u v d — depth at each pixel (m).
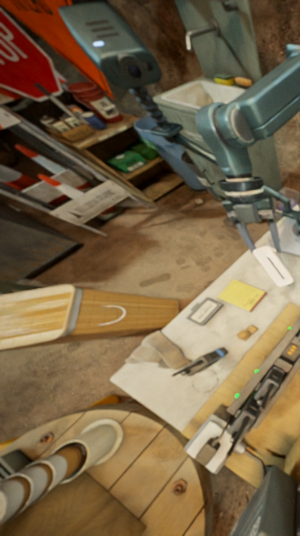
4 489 0.288
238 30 0.672
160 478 0.407
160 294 1.311
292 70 0.155
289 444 0.388
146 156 1.444
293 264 0.600
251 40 0.682
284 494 0.253
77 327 0.670
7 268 1.188
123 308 0.805
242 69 0.787
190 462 0.418
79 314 0.688
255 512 0.237
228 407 0.378
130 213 1.657
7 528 0.303
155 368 0.469
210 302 0.529
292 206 1.407
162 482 0.404
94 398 1.037
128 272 1.392
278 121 0.171
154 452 0.427
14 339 0.614
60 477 0.339
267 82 0.150
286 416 0.409
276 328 0.494
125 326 0.852
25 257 1.223
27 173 1.919
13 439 0.685
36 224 1.363
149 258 1.445
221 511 0.819
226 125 0.161
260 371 0.405
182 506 0.388
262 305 0.540
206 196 1.744
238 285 0.562
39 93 1.059
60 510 0.345
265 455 0.381
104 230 1.572
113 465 0.417
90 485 0.395
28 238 1.179
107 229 1.577
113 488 0.401
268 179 1.262
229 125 0.160
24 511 0.326
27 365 1.115
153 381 0.457
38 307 0.662
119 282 1.355
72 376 1.087
